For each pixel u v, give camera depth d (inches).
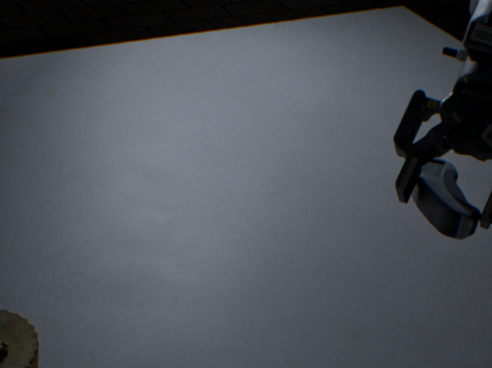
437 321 53.53
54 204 59.36
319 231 59.06
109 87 70.54
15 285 53.49
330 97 71.56
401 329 52.84
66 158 63.23
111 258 55.80
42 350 49.82
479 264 57.63
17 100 68.33
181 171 62.97
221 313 52.86
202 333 51.56
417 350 51.66
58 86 70.17
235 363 50.03
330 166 64.57
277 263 56.45
